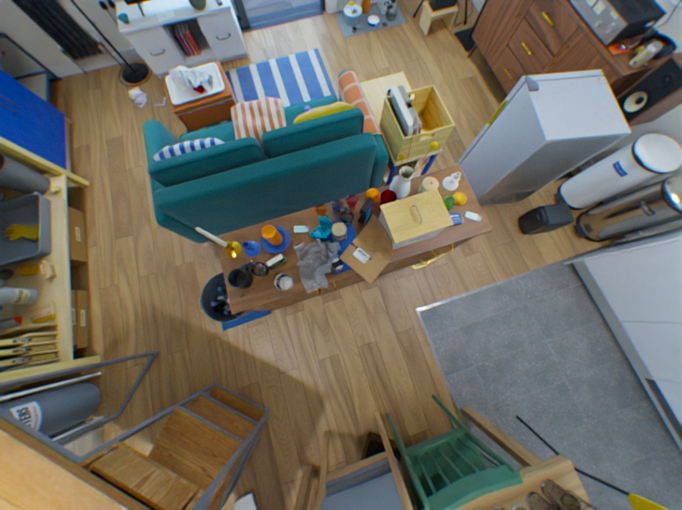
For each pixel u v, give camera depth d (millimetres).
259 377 1743
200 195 1307
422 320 1837
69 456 824
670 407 1600
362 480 1185
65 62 2367
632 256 1492
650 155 1487
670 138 1519
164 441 1237
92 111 2344
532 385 1722
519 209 2064
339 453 1624
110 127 2296
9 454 791
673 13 1446
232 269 1151
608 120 1265
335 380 1736
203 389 1566
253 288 1101
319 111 1417
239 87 2402
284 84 2409
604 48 1463
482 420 1478
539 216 1790
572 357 1767
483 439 1640
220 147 1290
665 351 1477
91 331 1829
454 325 1828
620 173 1630
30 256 1685
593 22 1477
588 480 1579
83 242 1985
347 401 1702
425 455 1233
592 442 1633
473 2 2680
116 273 1940
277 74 2441
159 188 1462
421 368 1753
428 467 1220
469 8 2672
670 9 1452
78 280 1928
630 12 1375
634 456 1612
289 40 2565
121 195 2115
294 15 2642
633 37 1484
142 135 2271
